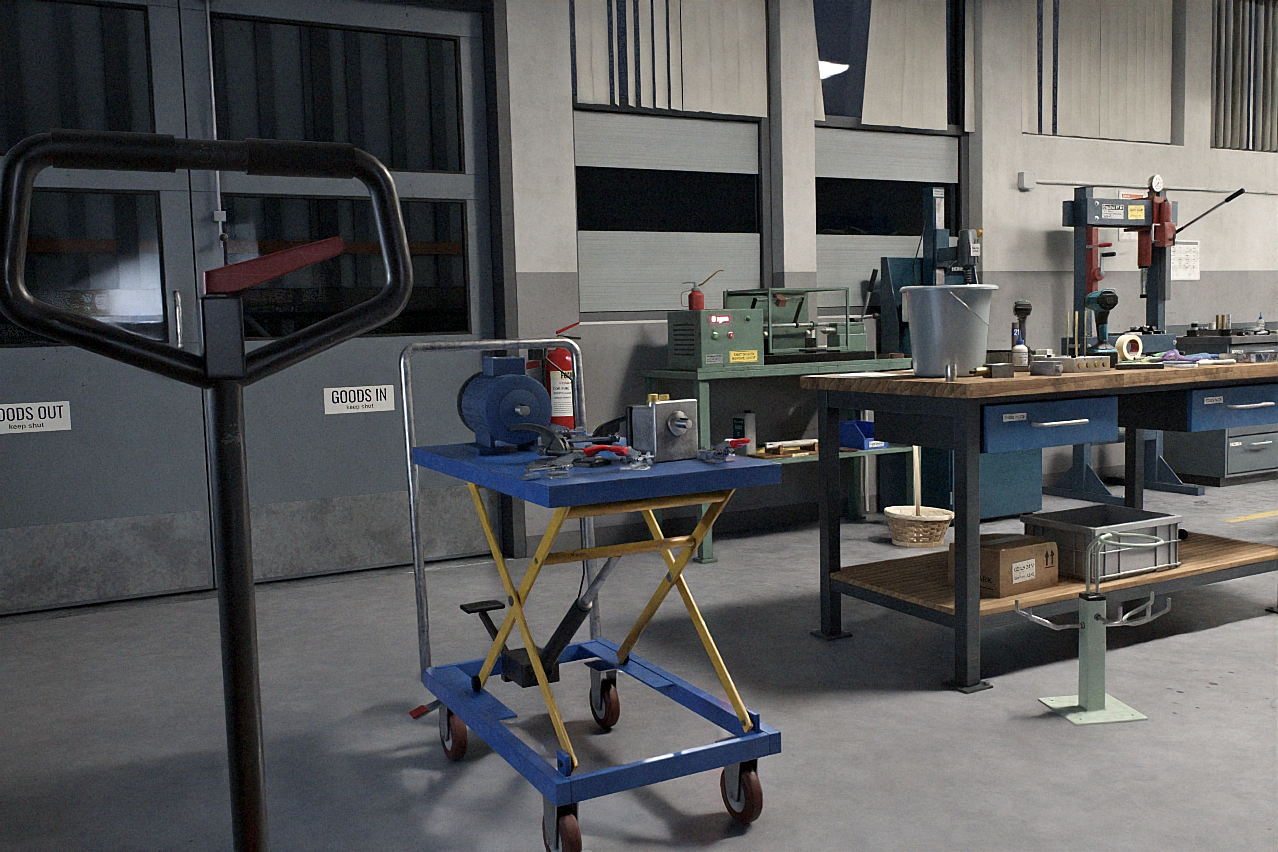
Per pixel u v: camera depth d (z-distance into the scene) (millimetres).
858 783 2514
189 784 2612
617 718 2869
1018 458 5692
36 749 2864
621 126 5314
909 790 2469
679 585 2488
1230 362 3627
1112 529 3416
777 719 2933
